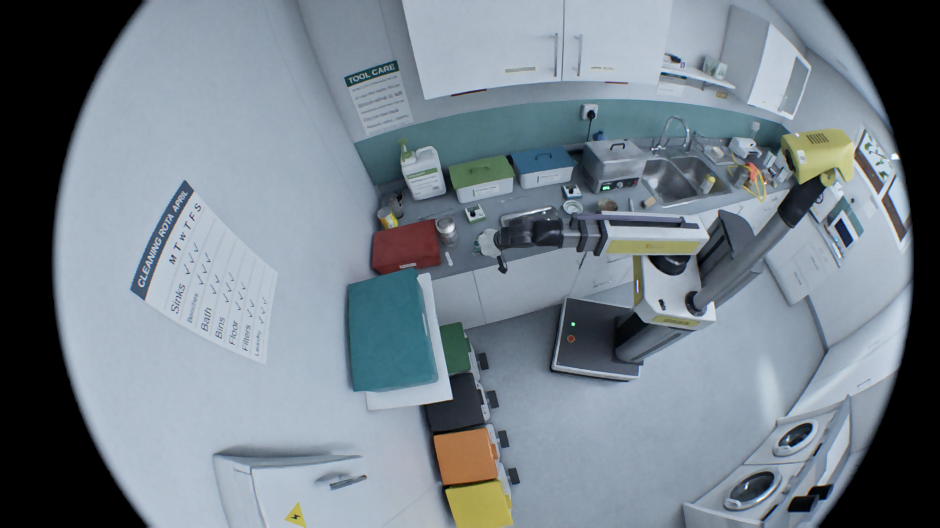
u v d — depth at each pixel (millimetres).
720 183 1317
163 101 126
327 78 811
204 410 178
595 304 1622
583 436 1378
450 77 722
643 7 516
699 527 626
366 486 351
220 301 283
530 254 1126
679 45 862
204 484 103
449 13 534
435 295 1277
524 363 1704
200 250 254
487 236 788
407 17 516
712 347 1526
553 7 547
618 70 763
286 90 530
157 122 129
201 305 239
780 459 541
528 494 1200
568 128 1328
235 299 321
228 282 311
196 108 213
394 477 628
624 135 1420
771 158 1304
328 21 603
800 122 1022
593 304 1624
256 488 141
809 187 196
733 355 1440
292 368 428
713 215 1310
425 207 1326
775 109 863
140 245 129
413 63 881
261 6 291
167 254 181
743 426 1087
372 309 723
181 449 102
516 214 1228
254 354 332
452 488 879
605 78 794
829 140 112
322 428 440
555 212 1217
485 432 1020
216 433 179
